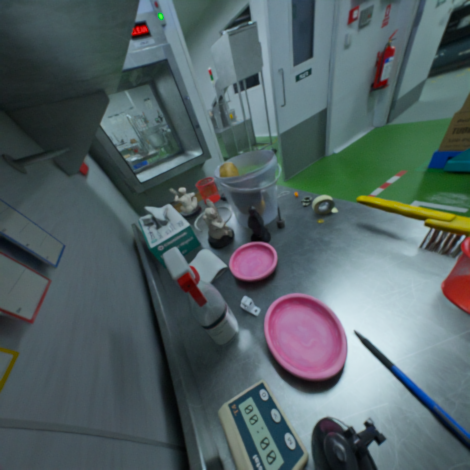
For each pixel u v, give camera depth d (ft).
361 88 8.824
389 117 10.086
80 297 0.818
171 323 1.228
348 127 9.433
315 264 1.379
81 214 1.432
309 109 7.877
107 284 1.089
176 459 0.809
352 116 9.264
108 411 0.631
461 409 0.770
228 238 1.854
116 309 1.010
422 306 1.021
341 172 7.874
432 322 0.964
